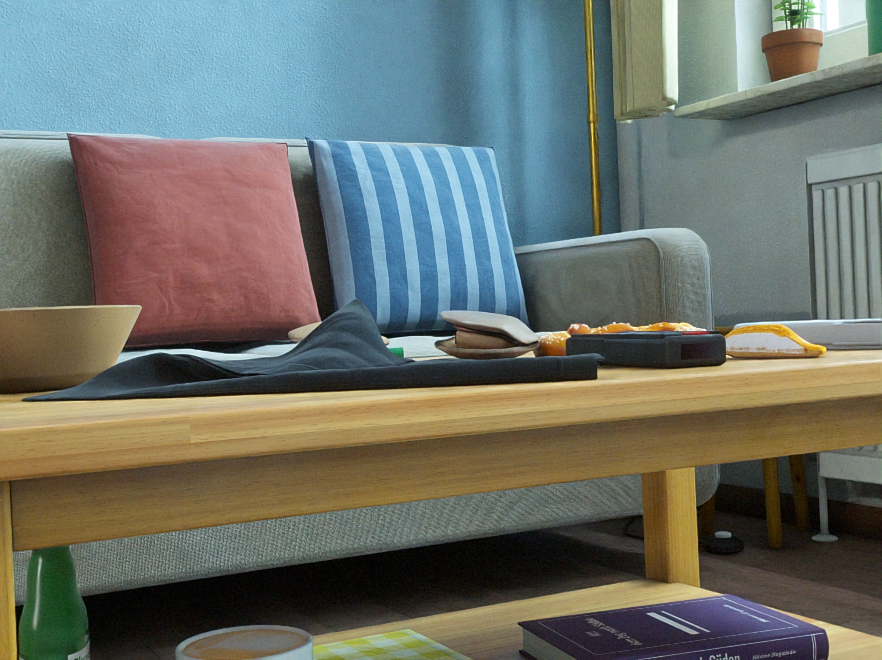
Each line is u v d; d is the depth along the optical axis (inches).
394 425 26.53
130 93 96.78
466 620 48.77
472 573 85.78
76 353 36.32
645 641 40.60
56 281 81.41
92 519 24.86
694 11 107.96
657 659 39.11
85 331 36.18
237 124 100.85
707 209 107.53
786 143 98.73
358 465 27.63
